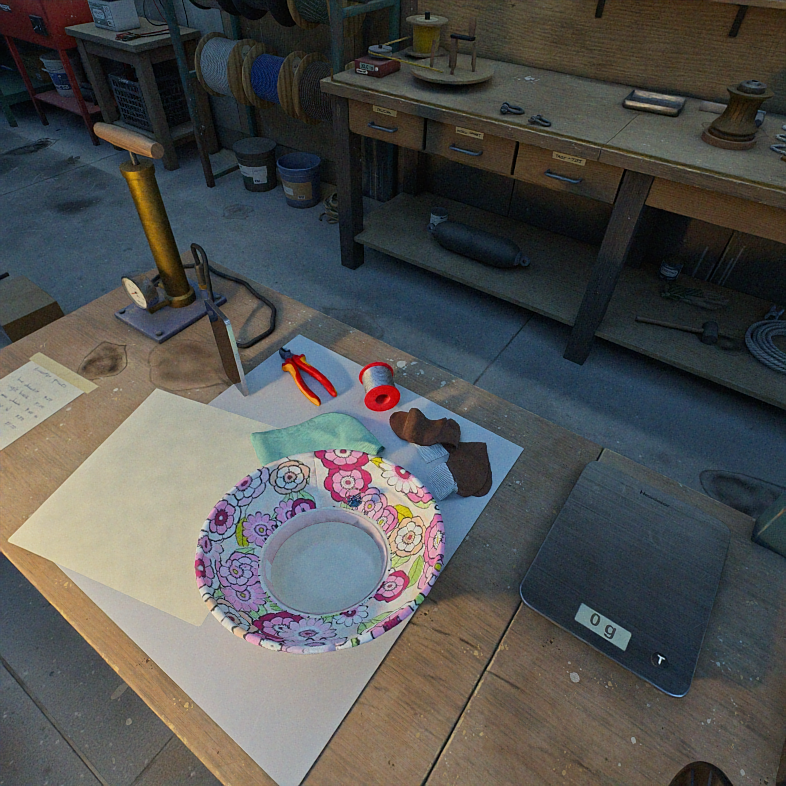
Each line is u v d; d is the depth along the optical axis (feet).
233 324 3.380
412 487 2.145
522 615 2.104
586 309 6.911
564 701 1.891
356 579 2.169
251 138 11.098
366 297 8.591
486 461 2.591
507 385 7.199
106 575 2.190
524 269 8.075
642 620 2.000
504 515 2.423
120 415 2.823
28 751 4.208
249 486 2.144
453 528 2.366
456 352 7.665
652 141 5.676
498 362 7.525
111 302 3.529
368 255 9.495
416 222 9.069
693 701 1.896
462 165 9.313
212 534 1.971
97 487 2.493
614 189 5.823
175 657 1.972
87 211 10.519
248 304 3.532
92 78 11.559
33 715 4.384
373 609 1.853
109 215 10.415
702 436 6.604
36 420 2.786
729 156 5.413
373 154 10.301
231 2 8.849
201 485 2.508
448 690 1.911
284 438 2.698
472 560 2.266
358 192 8.282
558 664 1.978
